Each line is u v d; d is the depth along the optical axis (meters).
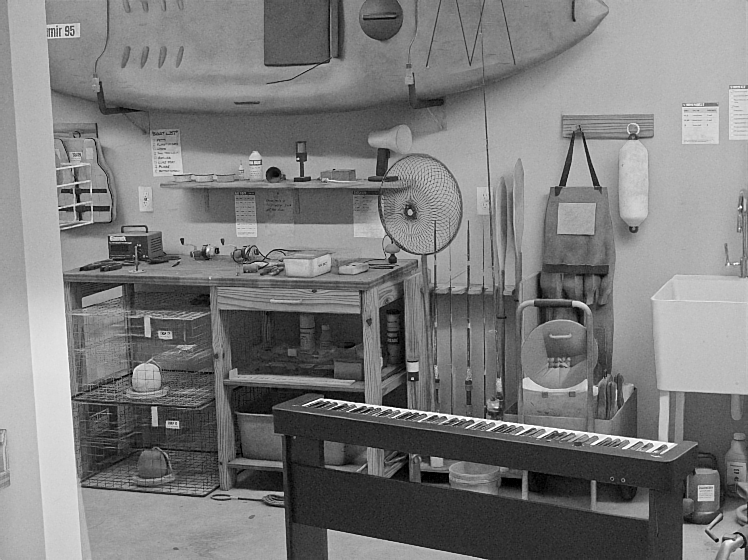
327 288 5.607
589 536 3.924
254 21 5.966
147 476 6.019
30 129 3.041
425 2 5.652
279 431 4.458
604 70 5.695
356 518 4.362
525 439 4.003
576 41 5.458
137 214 6.540
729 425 5.740
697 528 5.280
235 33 6.001
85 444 6.190
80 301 6.126
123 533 5.437
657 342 5.195
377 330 5.649
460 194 5.576
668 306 5.147
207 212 6.405
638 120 5.660
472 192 5.966
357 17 5.736
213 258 6.316
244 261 6.192
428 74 5.640
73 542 3.237
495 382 6.060
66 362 3.194
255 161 6.164
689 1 5.539
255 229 6.339
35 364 3.080
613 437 4.037
